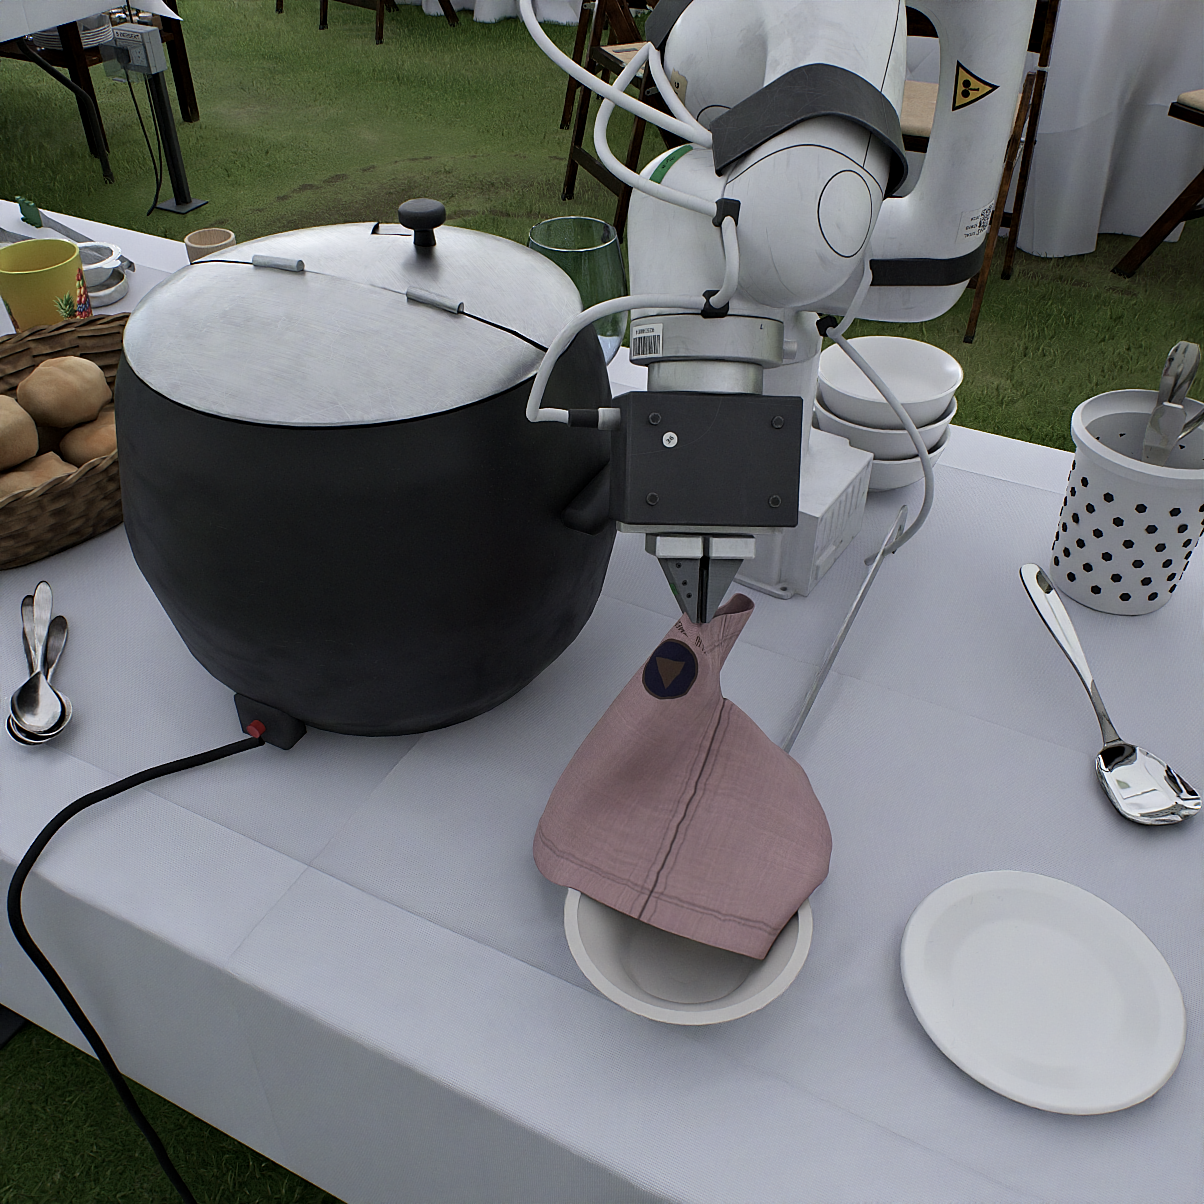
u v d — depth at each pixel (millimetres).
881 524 978
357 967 648
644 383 1166
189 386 631
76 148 4014
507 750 776
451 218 3529
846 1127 578
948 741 783
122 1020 781
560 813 645
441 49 5023
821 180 515
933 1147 571
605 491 693
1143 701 814
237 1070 732
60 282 1087
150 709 805
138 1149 1335
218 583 663
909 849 712
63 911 715
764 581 903
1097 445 818
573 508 679
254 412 613
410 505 631
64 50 3729
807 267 524
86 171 3838
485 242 772
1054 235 3252
